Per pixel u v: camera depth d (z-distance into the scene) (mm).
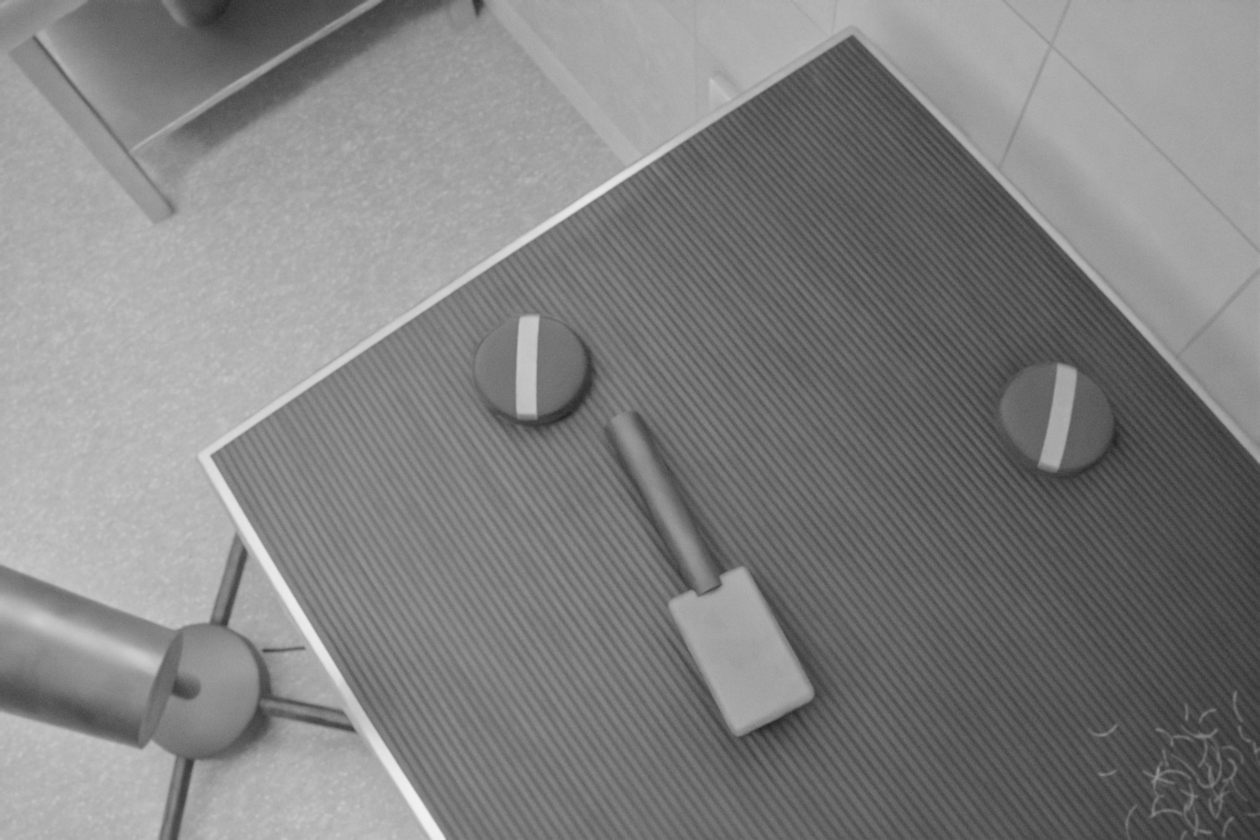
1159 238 755
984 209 812
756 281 804
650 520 750
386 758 711
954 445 753
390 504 765
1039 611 712
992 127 853
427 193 1776
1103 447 728
